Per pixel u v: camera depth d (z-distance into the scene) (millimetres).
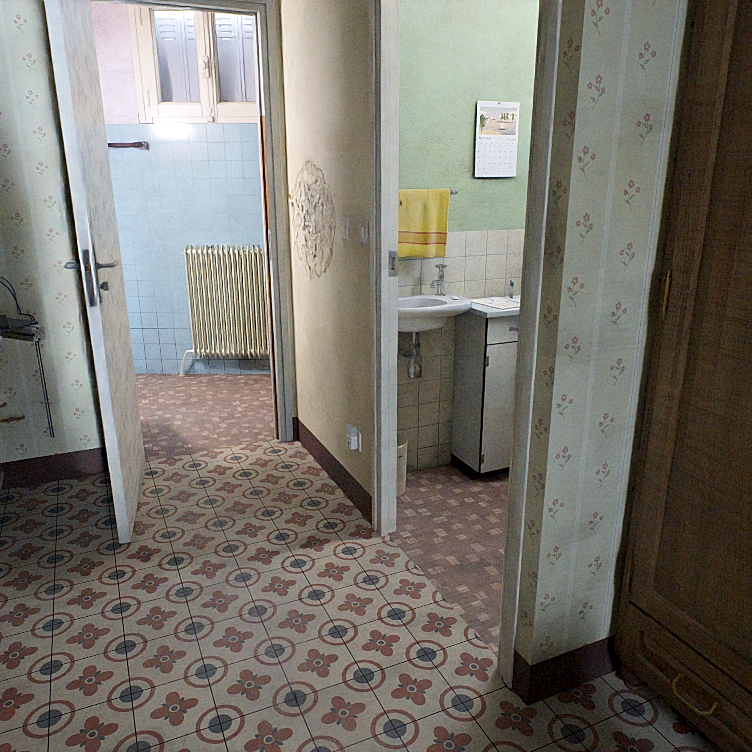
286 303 3192
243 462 3157
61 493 2855
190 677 1807
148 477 3003
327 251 2655
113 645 1931
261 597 2148
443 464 3121
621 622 1729
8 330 1842
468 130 2698
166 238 4291
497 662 1819
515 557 1654
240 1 2753
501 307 2725
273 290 3156
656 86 1337
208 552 2405
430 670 1830
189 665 1851
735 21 1221
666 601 1557
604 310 1444
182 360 4477
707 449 1390
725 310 1309
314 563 2335
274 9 2817
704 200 1322
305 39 2580
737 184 1251
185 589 2191
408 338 2850
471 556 2375
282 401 3334
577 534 1607
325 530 2551
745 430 1302
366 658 1876
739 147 1238
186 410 3856
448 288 2866
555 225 1370
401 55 2496
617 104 1309
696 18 1307
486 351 2724
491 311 2670
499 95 2714
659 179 1407
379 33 1994
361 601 2127
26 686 1777
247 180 4171
